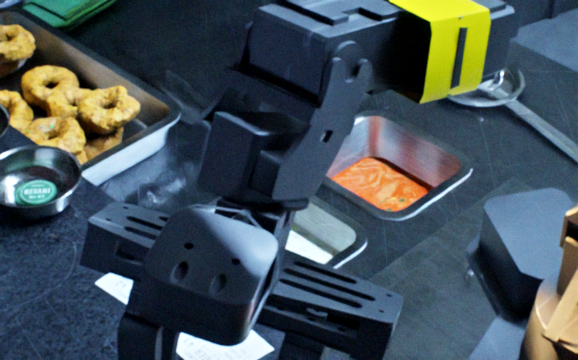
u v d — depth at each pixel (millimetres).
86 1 1824
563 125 1644
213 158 591
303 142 578
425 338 1340
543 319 1041
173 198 1527
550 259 1139
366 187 1635
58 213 1264
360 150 1669
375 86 611
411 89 620
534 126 1629
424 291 1395
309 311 623
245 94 622
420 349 1328
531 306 1142
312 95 585
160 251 527
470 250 1216
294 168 580
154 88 1614
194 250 530
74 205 1280
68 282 1194
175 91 1693
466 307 1376
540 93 1699
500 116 1658
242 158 580
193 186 1544
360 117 1649
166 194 1533
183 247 531
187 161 1582
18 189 1290
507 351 1115
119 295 1181
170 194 1533
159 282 515
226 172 586
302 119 576
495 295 1169
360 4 605
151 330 619
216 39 1795
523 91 1702
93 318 1157
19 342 1133
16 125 1596
